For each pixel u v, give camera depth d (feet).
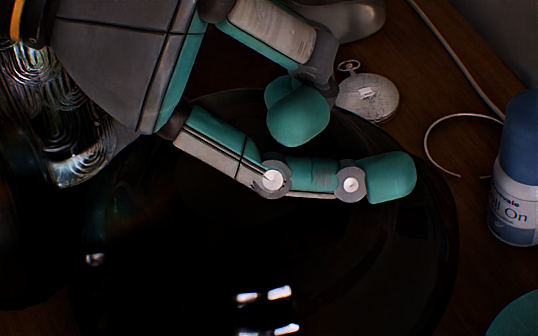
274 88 1.632
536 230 2.176
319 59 1.466
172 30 1.402
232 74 2.551
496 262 2.205
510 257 2.211
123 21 1.411
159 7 1.394
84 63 1.454
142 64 1.409
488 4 2.684
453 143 2.418
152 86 1.413
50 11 1.448
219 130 1.548
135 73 1.413
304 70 1.474
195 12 1.399
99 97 1.483
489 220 2.233
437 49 2.612
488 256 2.216
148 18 1.401
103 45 1.432
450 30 2.653
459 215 2.288
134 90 1.425
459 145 2.413
